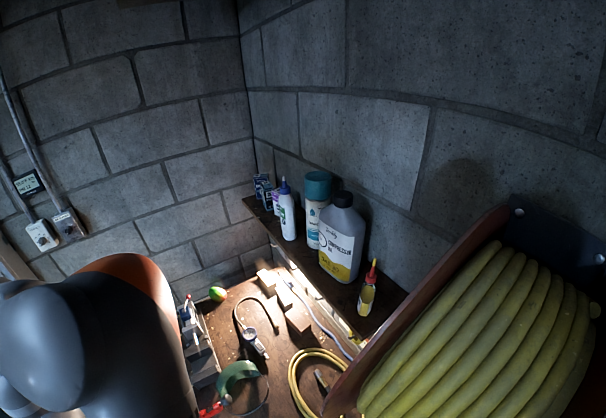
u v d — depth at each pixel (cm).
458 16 20.9
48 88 50.1
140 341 16.2
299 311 96.9
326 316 98.0
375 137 42.0
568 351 8.8
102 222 81.3
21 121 49.1
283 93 64.2
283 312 96.9
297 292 103.0
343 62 40.9
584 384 7.6
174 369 18.7
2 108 43.2
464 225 32.4
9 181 52.6
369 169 46.6
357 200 53.7
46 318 11.5
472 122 26.0
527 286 12.5
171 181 89.7
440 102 29.0
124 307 16.2
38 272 72.8
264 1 53.0
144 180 83.5
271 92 70.2
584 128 14.9
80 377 11.4
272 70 64.4
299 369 76.9
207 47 71.1
